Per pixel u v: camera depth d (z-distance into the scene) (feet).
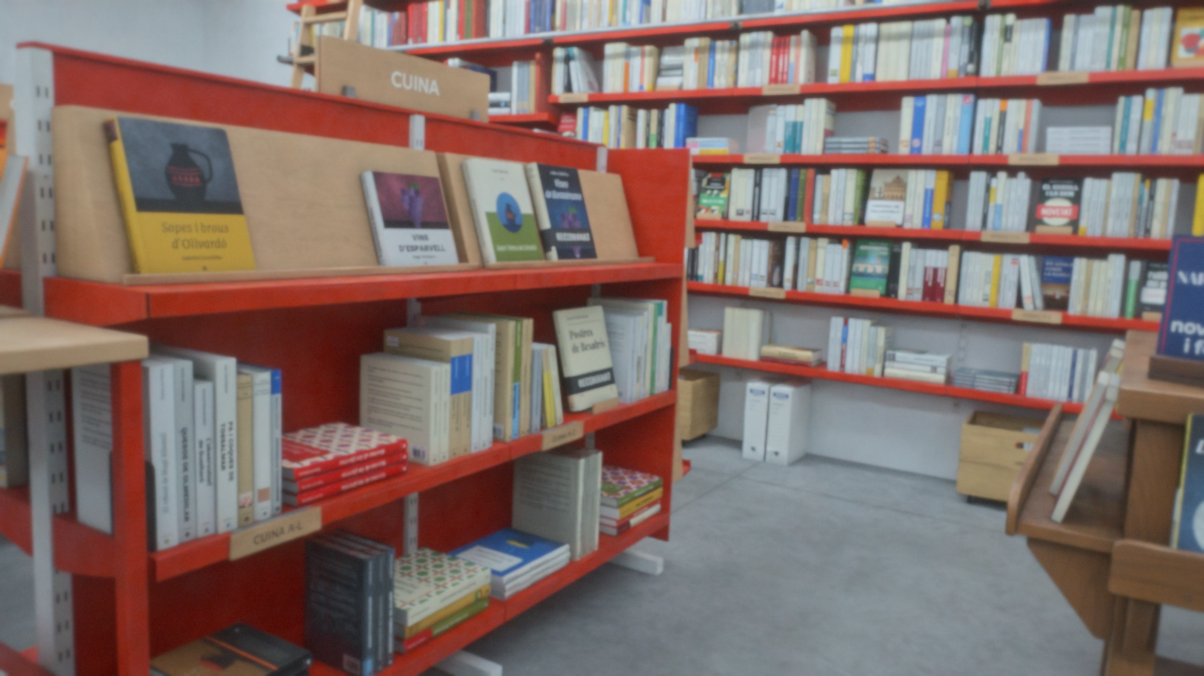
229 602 5.516
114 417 3.845
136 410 3.863
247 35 19.955
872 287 12.141
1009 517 4.436
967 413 12.355
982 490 11.231
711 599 8.201
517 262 6.568
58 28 18.068
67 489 4.547
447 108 6.739
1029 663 7.246
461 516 7.409
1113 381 4.796
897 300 11.841
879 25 12.489
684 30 13.168
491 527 7.788
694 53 13.185
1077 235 10.635
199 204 4.509
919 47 11.478
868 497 11.526
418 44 15.733
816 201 12.395
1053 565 4.437
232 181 4.705
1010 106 10.968
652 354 8.118
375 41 16.692
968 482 11.311
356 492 5.053
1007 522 4.444
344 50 5.833
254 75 19.945
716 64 13.020
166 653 4.873
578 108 15.315
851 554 9.488
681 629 7.573
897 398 12.858
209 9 20.605
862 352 12.235
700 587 8.458
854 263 12.330
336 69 5.793
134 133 4.293
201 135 4.605
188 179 4.487
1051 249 11.568
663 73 13.626
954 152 11.366
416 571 6.212
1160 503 4.119
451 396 5.746
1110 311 10.575
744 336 13.147
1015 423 11.919
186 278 4.291
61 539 4.455
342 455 5.006
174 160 4.443
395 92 6.262
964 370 11.698
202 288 4.107
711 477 12.112
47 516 4.485
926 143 11.529
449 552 6.913
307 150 5.321
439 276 5.491
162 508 4.072
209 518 4.297
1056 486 4.881
